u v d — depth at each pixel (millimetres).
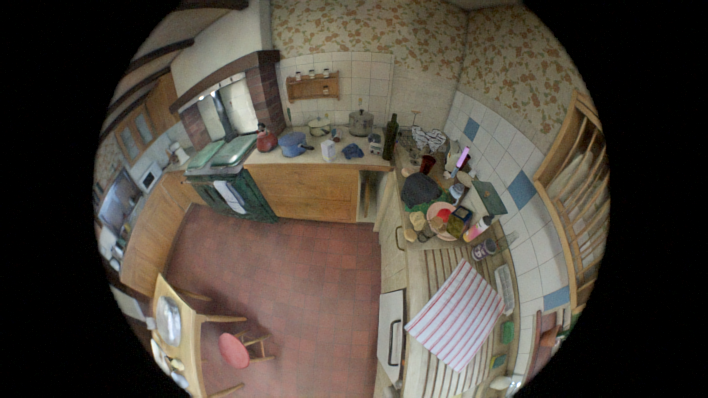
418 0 326
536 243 283
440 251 563
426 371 222
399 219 849
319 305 1096
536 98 201
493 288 394
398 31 609
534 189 332
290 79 907
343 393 456
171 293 334
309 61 845
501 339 193
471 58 552
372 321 1002
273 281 1206
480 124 703
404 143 1116
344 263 1377
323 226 1645
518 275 339
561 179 111
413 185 764
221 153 1025
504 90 401
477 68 545
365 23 586
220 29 310
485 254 449
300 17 517
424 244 584
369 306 1099
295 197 1280
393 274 828
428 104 1066
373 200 1716
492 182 650
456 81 830
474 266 488
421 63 793
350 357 760
